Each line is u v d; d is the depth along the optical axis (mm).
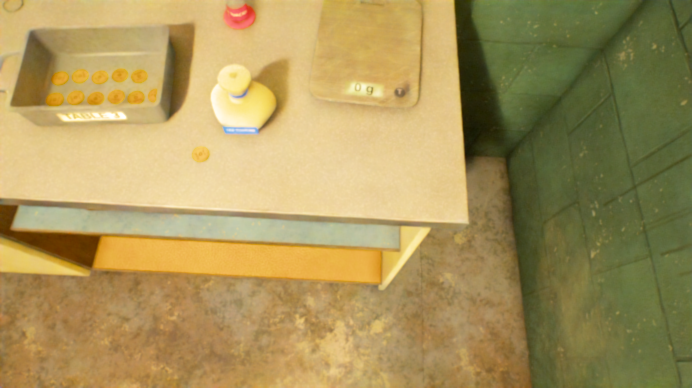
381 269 1333
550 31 1011
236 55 670
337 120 633
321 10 689
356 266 1333
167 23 688
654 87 872
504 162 1616
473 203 1547
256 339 1341
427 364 1335
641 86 910
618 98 983
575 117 1160
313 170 600
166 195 577
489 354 1353
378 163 609
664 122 839
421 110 645
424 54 686
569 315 1135
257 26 694
